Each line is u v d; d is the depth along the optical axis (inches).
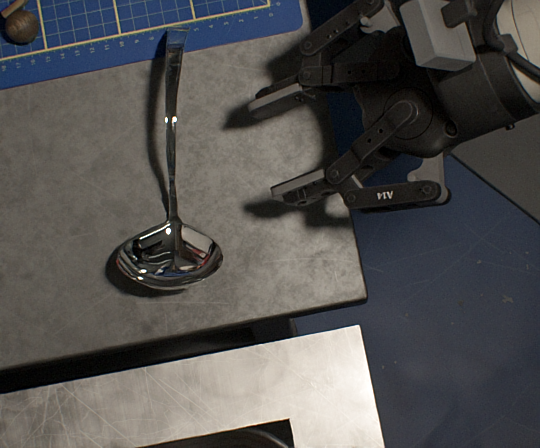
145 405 39.04
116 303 39.48
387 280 73.07
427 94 35.79
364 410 38.87
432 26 32.24
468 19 32.43
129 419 38.99
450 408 72.02
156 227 39.56
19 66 40.43
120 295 39.51
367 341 72.64
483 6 34.67
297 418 38.89
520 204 72.99
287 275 39.48
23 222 39.88
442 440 71.79
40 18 40.63
